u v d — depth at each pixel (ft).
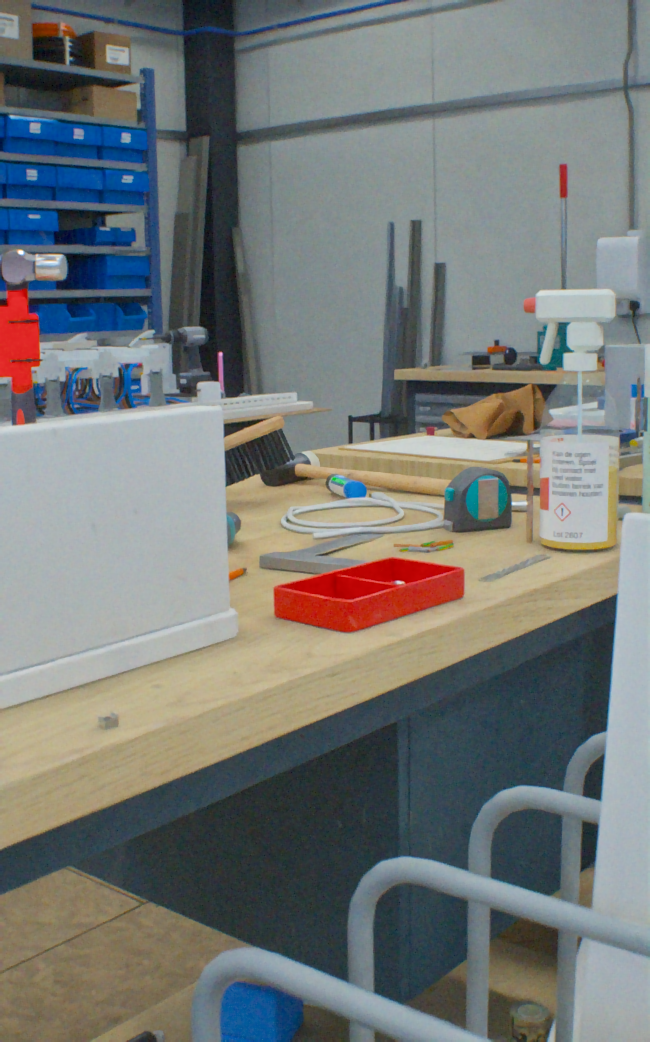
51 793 2.229
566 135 16.510
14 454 2.516
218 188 20.022
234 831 4.055
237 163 20.483
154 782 2.431
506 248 17.382
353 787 3.679
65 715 2.494
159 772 2.440
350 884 3.744
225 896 4.134
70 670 2.662
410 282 18.545
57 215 18.086
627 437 6.305
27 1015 6.240
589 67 16.134
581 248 16.618
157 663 2.859
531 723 4.141
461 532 4.424
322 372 19.915
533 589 3.538
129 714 2.495
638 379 6.470
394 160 18.414
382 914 3.675
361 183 18.876
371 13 18.292
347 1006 1.850
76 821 2.452
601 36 15.950
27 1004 6.347
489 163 17.358
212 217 20.000
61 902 7.523
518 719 4.069
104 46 17.117
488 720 3.918
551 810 2.626
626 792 2.462
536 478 5.588
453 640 3.230
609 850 2.490
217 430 2.969
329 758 3.727
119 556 2.762
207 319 20.390
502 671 3.700
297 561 3.812
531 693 4.121
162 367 10.793
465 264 17.866
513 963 5.308
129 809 2.563
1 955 6.864
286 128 19.597
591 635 4.428
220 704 2.563
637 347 7.150
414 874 2.311
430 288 18.325
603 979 2.502
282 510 5.005
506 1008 4.949
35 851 2.376
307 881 3.865
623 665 2.461
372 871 2.393
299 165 19.623
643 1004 2.443
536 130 16.795
